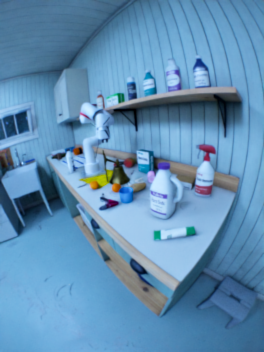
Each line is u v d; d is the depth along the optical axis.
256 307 0.361
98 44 1.110
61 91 1.617
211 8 0.228
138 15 0.594
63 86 1.497
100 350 0.386
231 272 0.704
